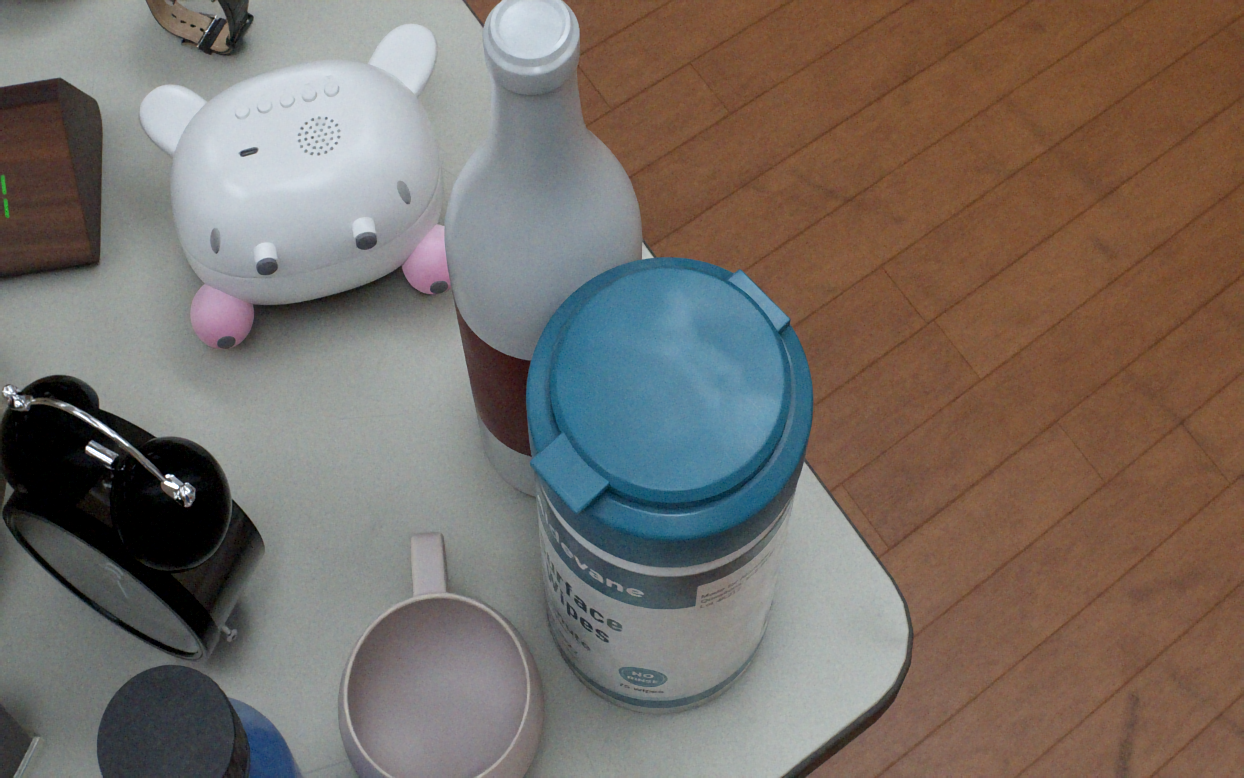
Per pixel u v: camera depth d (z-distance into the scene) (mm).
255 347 861
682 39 1876
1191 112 1844
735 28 1883
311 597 804
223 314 822
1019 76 1861
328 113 803
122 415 844
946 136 1824
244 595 804
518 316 678
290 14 953
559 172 638
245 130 799
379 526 820
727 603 683
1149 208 1788
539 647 794
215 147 796
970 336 1719
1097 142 1824
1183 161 1816
